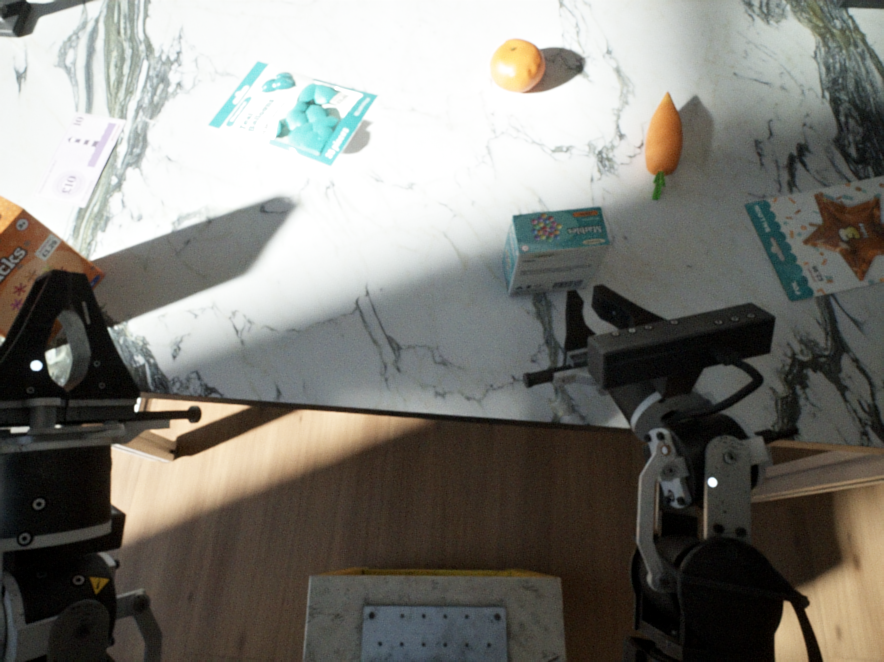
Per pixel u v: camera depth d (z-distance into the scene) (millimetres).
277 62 780
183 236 686
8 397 318
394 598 830
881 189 696
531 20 803
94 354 357
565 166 716
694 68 769
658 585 355
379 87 763
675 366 391
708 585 341
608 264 667
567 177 710
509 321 643
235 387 619
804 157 717
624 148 725
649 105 748
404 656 795
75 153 728
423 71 772
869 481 852
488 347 633
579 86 760
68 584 318
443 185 708
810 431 596
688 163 716
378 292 658
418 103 753
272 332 641
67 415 342
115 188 711
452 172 715
